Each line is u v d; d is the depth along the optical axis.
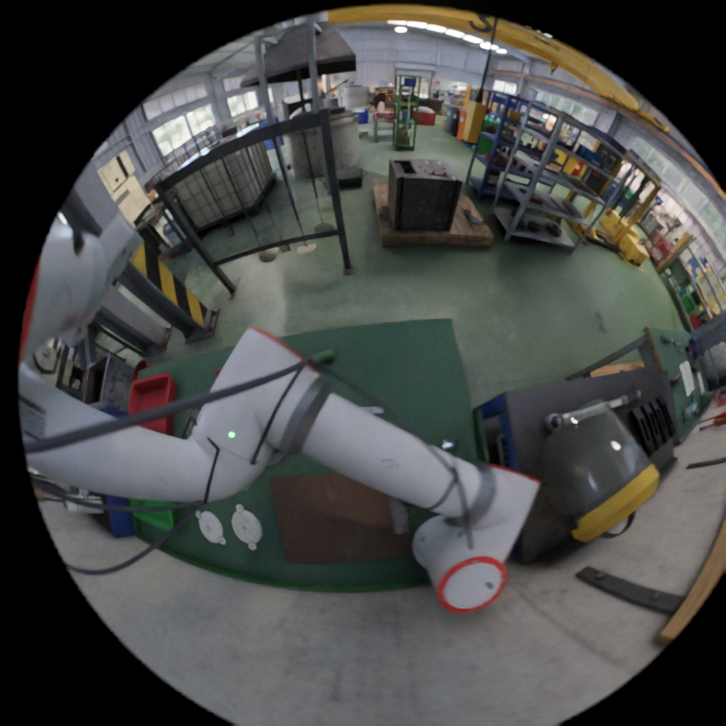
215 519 0.429
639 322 1.838
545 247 2.003
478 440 0.536
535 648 0.123
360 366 0.575
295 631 0.220
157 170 2.358
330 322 1.575
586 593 0.187
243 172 1.441
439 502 0.279
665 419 0.446
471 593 0.247
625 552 0.223
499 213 1.920
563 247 2.056
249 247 1.828
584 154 0.795
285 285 1.670
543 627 0.161
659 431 0.434
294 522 0.453
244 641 0.149
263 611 0.260
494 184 2.114
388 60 3.955
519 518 0.291
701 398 0.605
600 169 0.855
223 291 1.656
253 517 0.446
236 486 0.219
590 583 0.206
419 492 0.274
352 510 0.472
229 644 0.124
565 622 0.147
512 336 1.606
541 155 1.429
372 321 1.587
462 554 0.285
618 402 0.469
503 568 0.260
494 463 0.745
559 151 2.313
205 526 0.411
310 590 0.377
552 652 0.098
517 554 0.405
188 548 0.385
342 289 1.663
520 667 0.096
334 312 1.600
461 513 0.290
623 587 0.136
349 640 0.216
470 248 1.871
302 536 0.444
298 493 0.476
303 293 1.646
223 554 0.402
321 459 0.261
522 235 1.844
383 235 1.682
